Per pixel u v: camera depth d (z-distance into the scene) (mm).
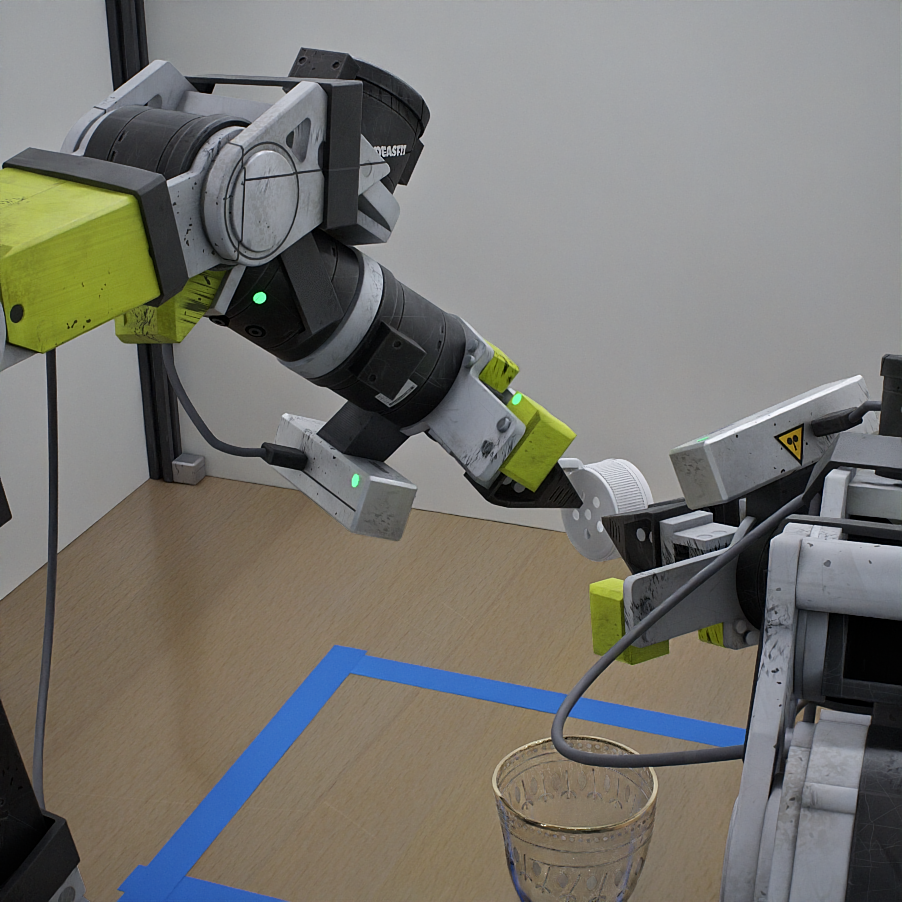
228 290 728
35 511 1316
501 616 1258
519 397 764
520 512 1373
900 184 1175
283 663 1209
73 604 1284
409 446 1385
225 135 678
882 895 416
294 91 697
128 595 1294
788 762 439
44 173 665
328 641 1233
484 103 1257
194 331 1415
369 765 1102
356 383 782
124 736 1135
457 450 771
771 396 1264
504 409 759
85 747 1125
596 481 863
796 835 426
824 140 1182
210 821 1055
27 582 1314
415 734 1131
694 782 1080
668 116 1213
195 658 1216
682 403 1290
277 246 700
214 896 994
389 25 1259
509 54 1236
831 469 673
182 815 1061
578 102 1232
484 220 1291
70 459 1350
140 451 1443
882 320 1214
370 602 1278
